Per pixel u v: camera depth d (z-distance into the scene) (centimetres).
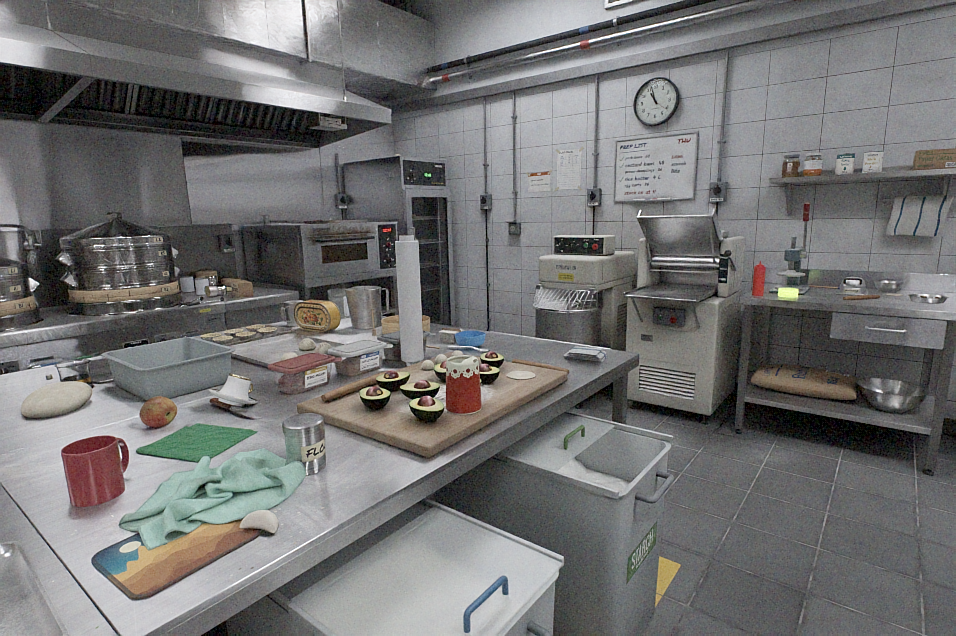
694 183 353.5
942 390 242.8
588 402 358.7
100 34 286.1
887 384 284.3
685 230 307.1
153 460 107.2
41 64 230.0
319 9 376.4
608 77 378.5
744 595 176.5
